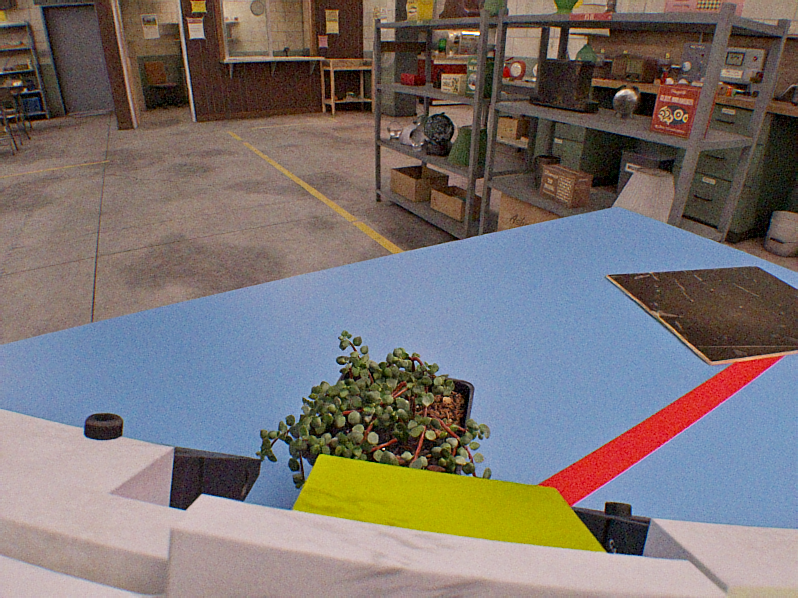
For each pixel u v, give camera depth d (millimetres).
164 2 8678
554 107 2099
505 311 487
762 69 2863
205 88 7088
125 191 3792
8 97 5748
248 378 384
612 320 474
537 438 330
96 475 59
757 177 2703
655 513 273
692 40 3214
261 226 3049
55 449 64
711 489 287
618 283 537
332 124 6916
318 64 7785
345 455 197
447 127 2753
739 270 577
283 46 10200
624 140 3976
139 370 388
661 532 71
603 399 367
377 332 448
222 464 100
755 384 382
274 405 356
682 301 501
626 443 324
